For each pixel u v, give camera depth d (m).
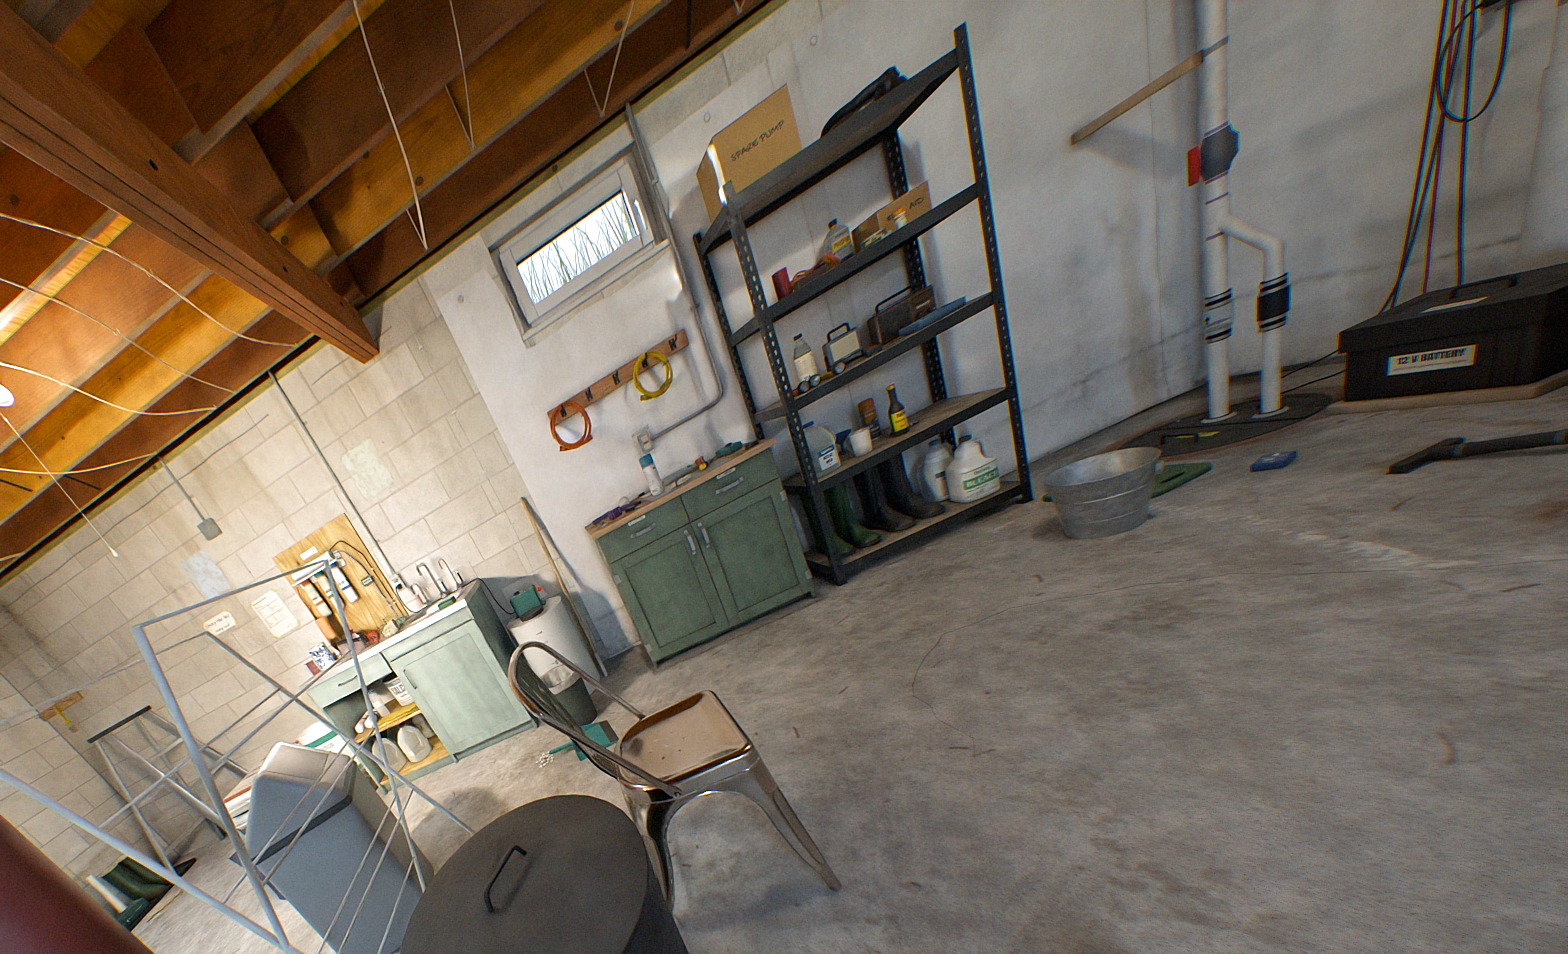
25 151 0.914
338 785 1.594
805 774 1.515
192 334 2.145
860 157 2.146
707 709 1.329
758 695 1.993
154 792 3.429
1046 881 0.973
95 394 2.266
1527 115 1.446
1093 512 1.745
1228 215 1.801
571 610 3.041
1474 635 0.971
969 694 1.466
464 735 2.809
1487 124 1.505
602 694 2.735
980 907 0.990
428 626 2.584
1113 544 1.718
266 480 2.852
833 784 1.430
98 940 0.436
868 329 2.384
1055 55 1.991
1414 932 0.703
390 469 2.785
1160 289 2.253
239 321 2.115
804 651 2.103
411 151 1.889
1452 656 0.960
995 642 1.595
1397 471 1.380
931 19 1.974
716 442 2.620
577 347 2.492
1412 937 0.701
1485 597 1.018
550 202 2.284
